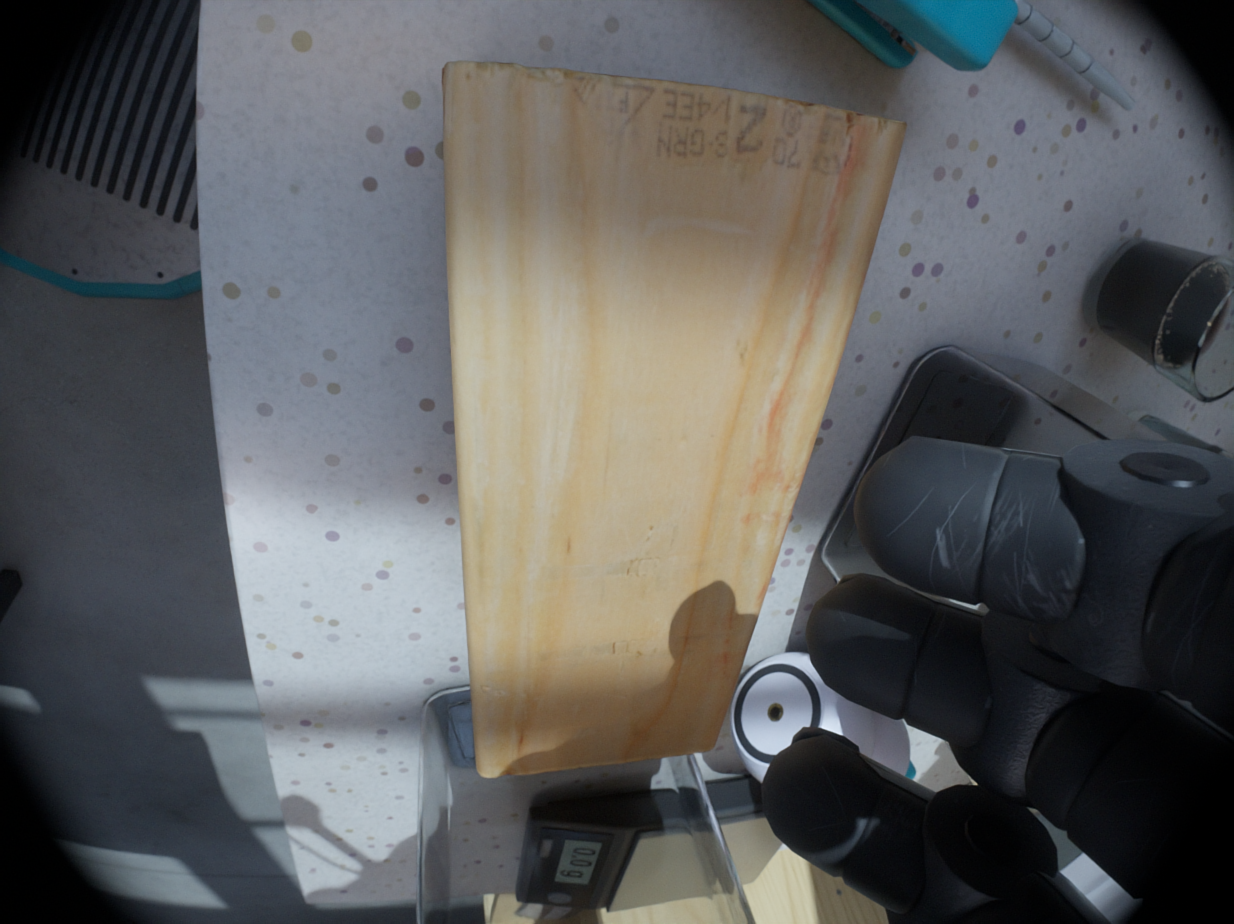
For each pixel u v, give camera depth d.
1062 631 0.060
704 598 0.168
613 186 0.104
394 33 0.152
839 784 0.085
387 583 0.254
